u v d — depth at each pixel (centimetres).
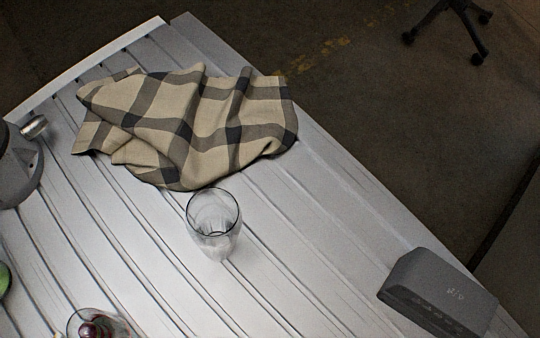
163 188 51.2
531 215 112.0
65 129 51.8
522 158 160.0
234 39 167.9
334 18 181.5
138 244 46.4
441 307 38.8
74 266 43.9
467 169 153.0
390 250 49.8
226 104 52.4
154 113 51.7
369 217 51.4
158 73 54.5
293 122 55.2
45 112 52.6
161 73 54.8
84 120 52.5
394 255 49.5
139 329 43.0
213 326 43.3
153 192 49.5
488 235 138.9
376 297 46.9
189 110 51.2
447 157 154.2
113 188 49.1
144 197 49.1
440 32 188.8
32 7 168.6
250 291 46.8
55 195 47.5
